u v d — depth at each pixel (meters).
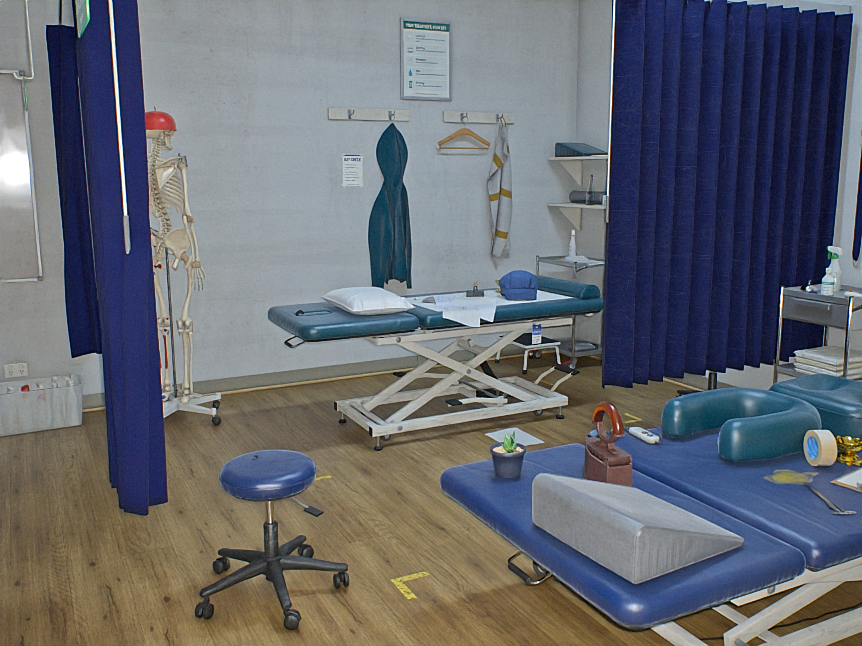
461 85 5.853
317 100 5.393
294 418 4.867
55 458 4.214
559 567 2.112
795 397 3.123
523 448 2.670
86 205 4.496
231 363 5.407
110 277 2.364
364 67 5.504
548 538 2.211
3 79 4.551
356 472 3.996
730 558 2.092
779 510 2.382
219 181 5.187
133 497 2.435
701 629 2.622
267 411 5.011
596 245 6.253
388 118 5.622
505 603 2.785
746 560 2.081
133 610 2.755
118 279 2.373
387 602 2.796
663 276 3.873
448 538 3.277
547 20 6.091
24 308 4.793
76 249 4.541
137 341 2.355
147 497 2.436
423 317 4.260
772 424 2.756
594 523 2.050
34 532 3.353
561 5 6.125
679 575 2.006
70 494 3.744
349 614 2.722
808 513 2.359
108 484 3.861
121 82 2.276
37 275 4.784
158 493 2.538
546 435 4.532
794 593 2.430
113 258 2.359
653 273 3.908
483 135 5.998
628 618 1.901
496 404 4.731
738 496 2.485
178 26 4.933
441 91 5.782
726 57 3.911
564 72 6.230
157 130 4.539
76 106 4.403
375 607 2.765
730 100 3.922
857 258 4.288
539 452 2.880
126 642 2.568
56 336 4.895
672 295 3.980
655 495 2.494
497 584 2.913
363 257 5.717
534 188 6.271
